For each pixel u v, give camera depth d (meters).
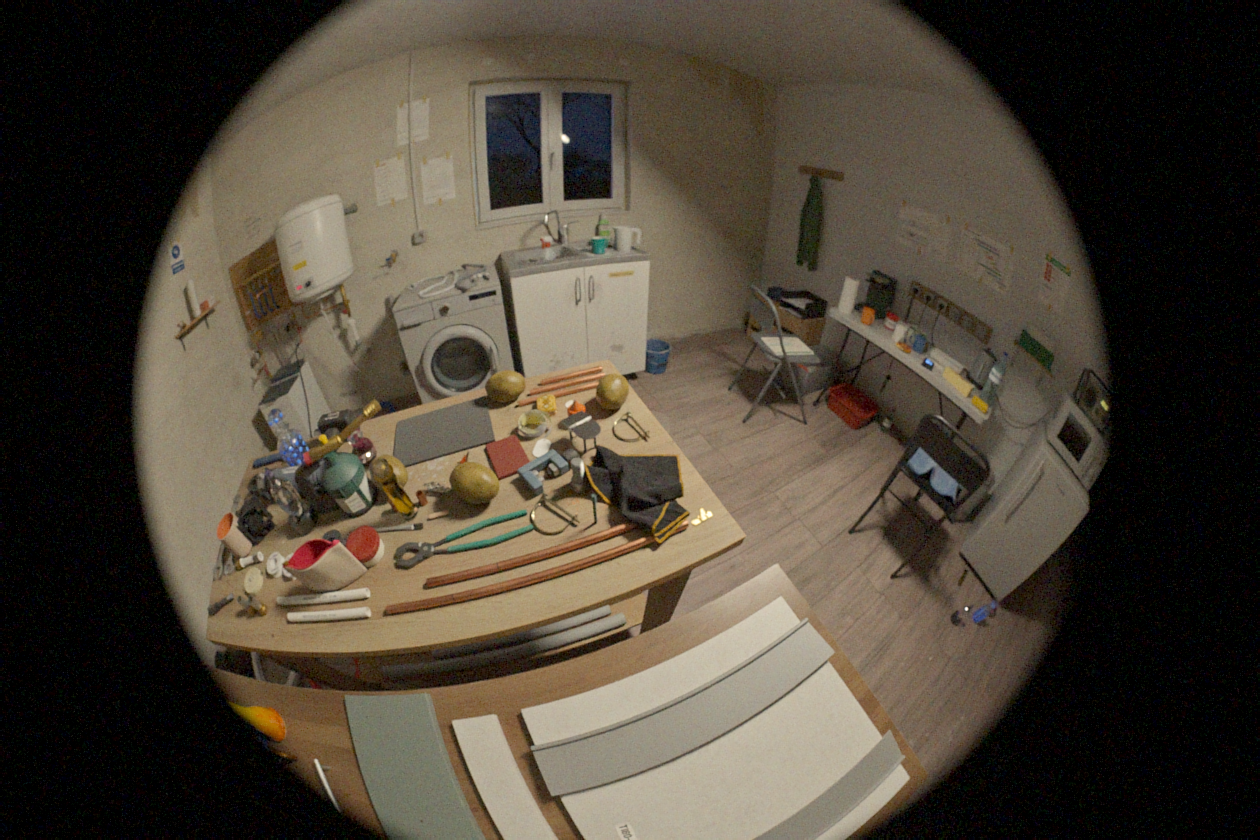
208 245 0.692
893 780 0.128
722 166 2.195
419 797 0.158
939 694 0.555
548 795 0.223
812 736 0.262
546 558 0.474
